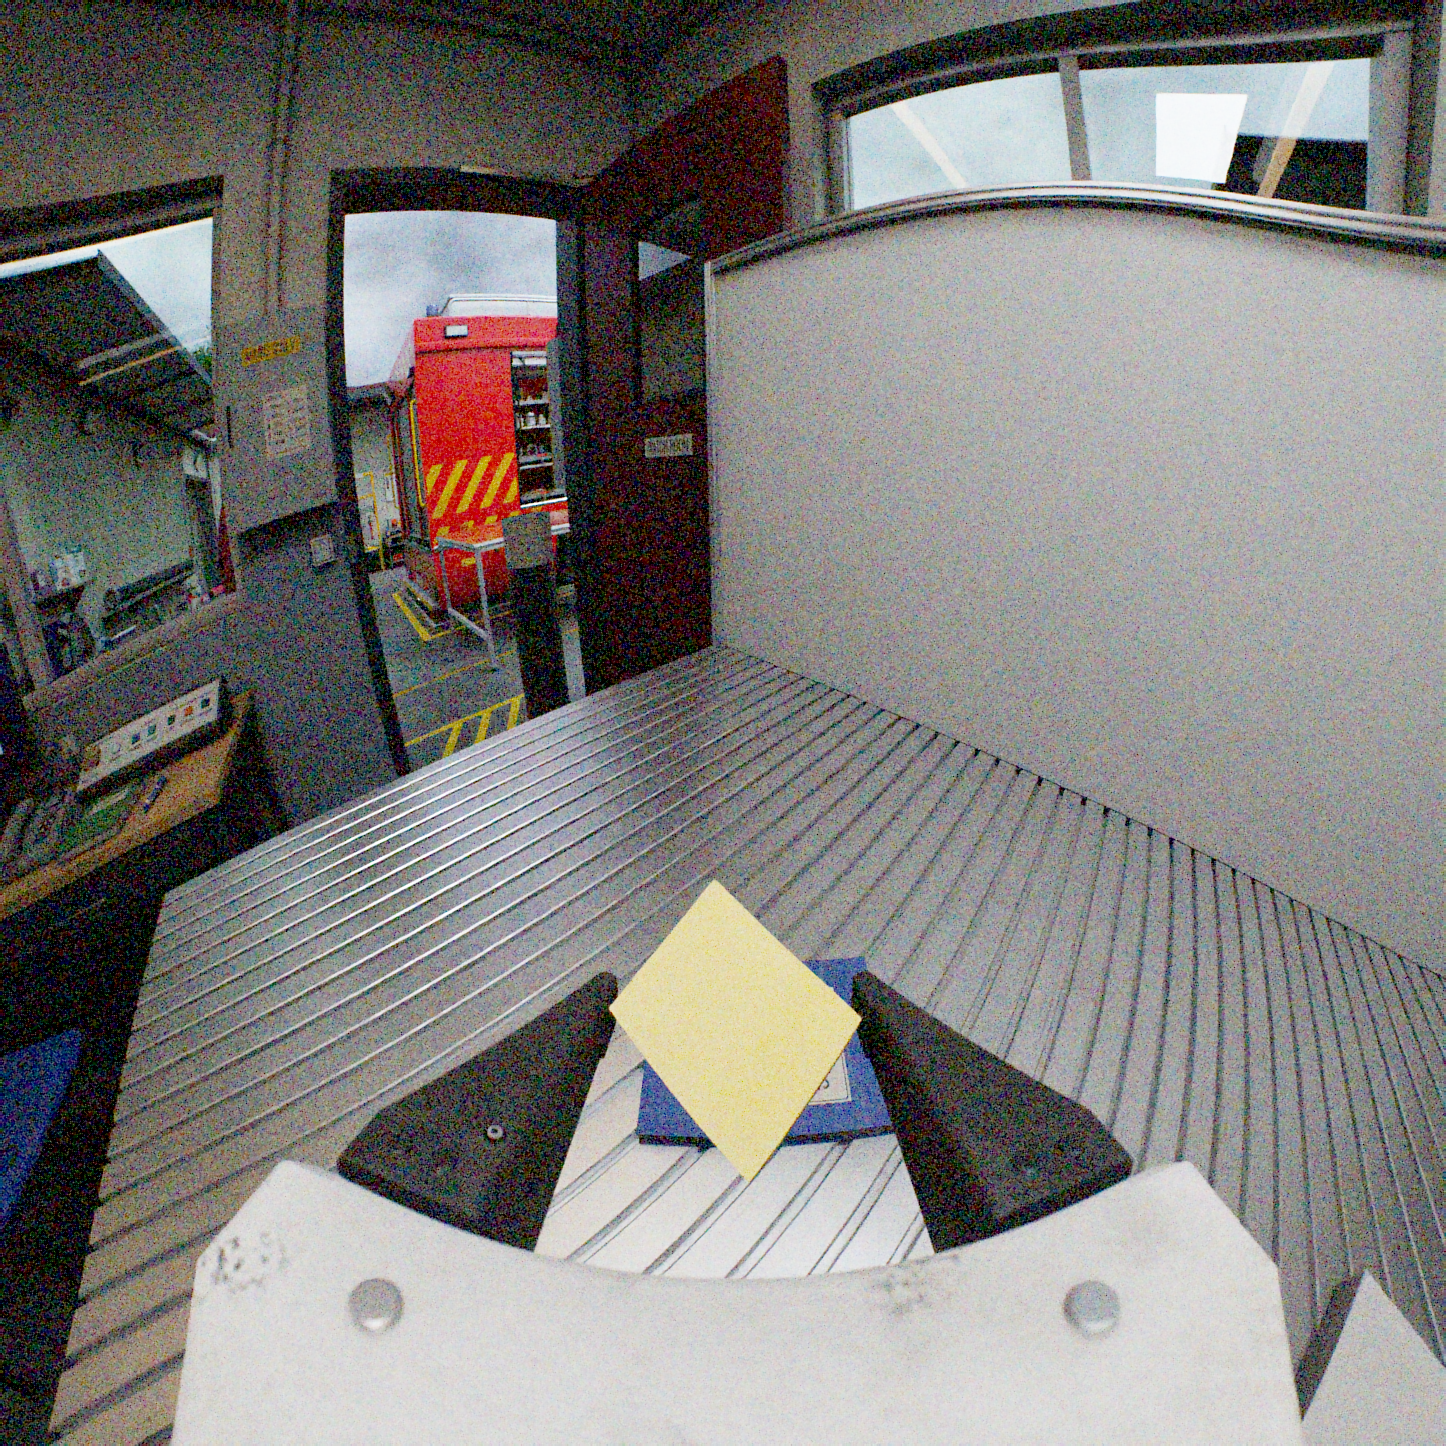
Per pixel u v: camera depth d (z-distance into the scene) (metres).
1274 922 0.356
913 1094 0.073
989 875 0.535
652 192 1.232
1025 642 0.669
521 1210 0.055
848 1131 0.311
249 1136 0.233
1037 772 0.699
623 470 1.718
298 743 1.311
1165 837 0.538
